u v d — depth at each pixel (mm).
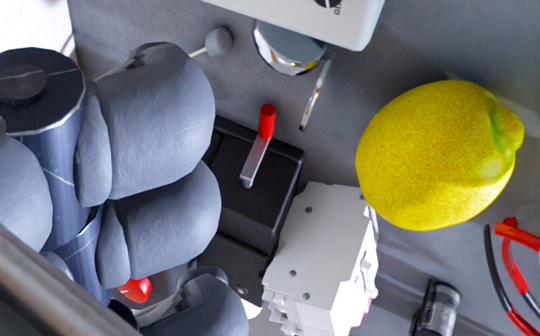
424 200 365
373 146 384
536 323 490
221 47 450
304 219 501
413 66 394
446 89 360
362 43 343
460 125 348
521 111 375
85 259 83
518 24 342
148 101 68
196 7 458
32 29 495
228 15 447
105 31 532
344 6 332
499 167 349
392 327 598
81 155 67
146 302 557
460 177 350
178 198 84
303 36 388
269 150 503
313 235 489
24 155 63
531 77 358
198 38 478
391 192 378
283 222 509
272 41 384
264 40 384
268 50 384
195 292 95
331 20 343
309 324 477
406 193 370
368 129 396
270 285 483
